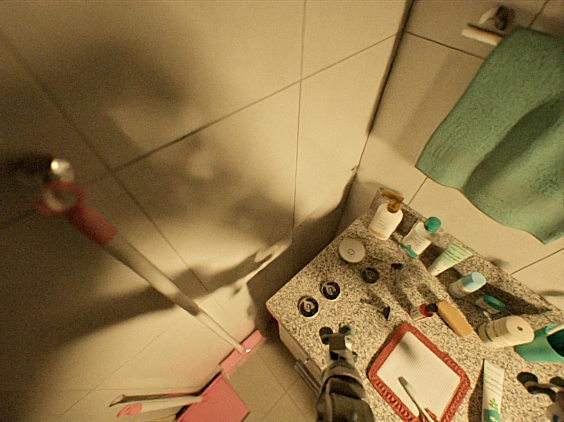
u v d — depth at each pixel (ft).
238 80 1.032
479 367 1.964
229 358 3.762
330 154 2.056
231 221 1.644
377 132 2.274
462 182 1.674
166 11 0.727
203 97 0.971
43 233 0.868
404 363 1.971
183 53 0.826
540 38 1.085
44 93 0.655
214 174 1.270
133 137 0.880
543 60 1.088
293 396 4.094
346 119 1.879
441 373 1.934
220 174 1.300
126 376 1.959
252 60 1.021
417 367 1.956
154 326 1.786
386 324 2.141
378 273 2.383
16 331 1.032
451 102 1.692
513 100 1.232
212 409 3.979
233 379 4.221
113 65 0.718
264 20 0.951
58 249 0.941
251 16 0.907
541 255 1.804
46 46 0.606
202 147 1.115
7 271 0.863
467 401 1.840
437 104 1.765
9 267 0.859
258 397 4.083
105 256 1.112
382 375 1.919
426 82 1.740
